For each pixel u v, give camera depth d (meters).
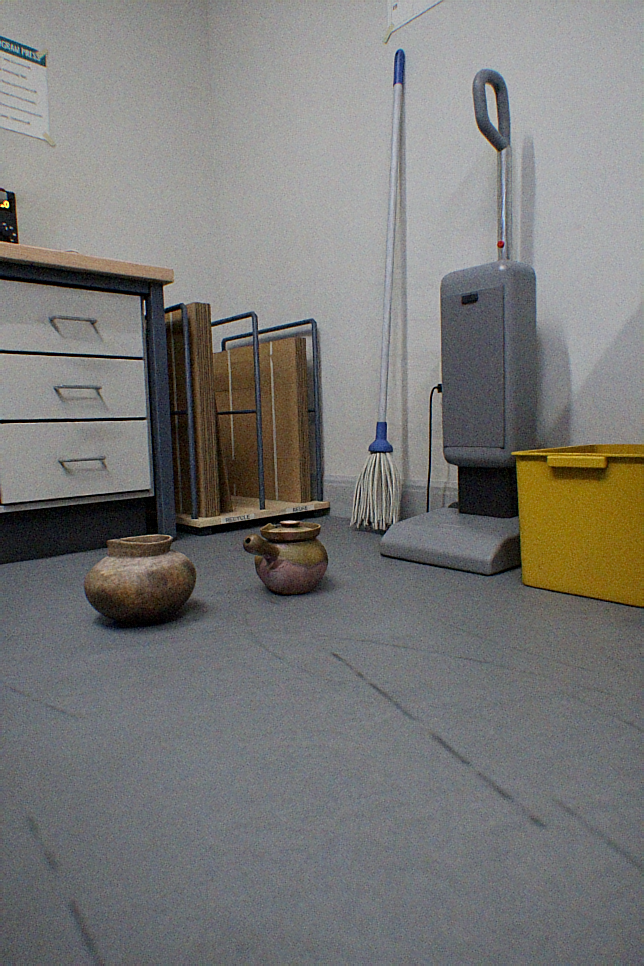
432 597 1.099
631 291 1.349
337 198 1.987
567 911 0.393
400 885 0.419
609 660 0.792
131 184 2.253
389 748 0.596
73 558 1.538
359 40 1.865
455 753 0.583
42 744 0.625
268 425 2.177
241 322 2.429
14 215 1.754
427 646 0.861
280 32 2.124
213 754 0.595
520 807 0.499
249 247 2.352
